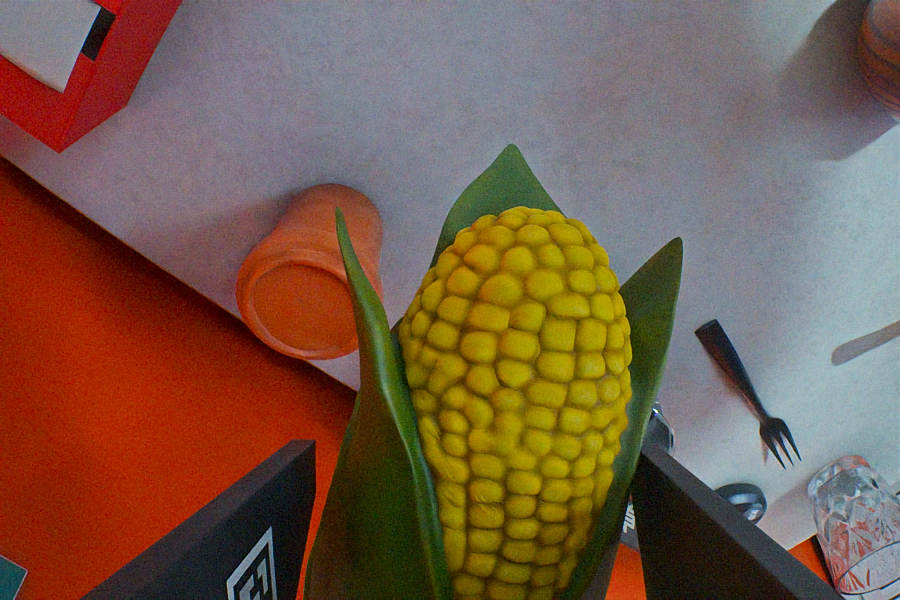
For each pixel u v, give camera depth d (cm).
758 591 5.5
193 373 34.2
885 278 33.4
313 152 29.5
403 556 8.7
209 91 27.6
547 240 9.0
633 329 10.1
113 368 30.3
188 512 28.1
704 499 7.7
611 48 26.5
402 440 8.5
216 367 35.7
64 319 29.8
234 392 35.5
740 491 43.2
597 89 27.7
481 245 9.2
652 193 30.6
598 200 30.9
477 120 28.6
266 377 38.2
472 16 25.8
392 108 28.3
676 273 10.2
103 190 30.5
